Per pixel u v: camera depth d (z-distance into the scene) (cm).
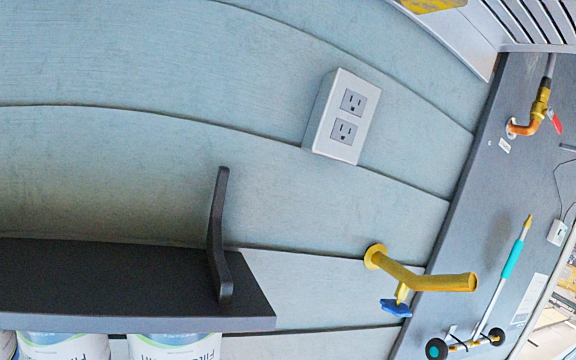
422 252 60.3
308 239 43.7
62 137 17.1
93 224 24.5
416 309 63.6
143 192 26.8
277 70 28.6
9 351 14.0
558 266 119.2
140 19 15.8
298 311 48.8
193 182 29.9
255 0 22.2
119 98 20.0
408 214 52.3
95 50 14.7
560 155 73.2
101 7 11.6
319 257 45.3
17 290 12.0
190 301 22.1
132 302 18.6
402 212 51.3
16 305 11.0
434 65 39.7
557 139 68.1
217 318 21.8
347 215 45.3
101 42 14.6
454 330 78.9
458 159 53.0
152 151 25.1
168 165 27.1
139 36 17.1
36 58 9.7
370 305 58.4
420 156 47.8
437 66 40.1
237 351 44.4
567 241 115.6
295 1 24.6
